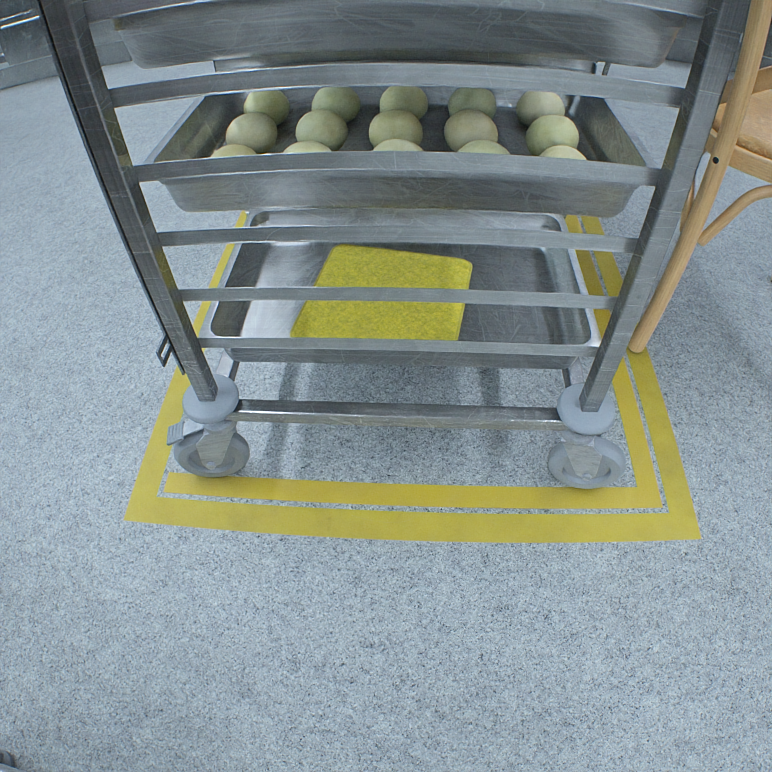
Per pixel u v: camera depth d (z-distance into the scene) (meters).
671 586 0.745
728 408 0.950
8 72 2.458
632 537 0.800
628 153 0.519
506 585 0.764
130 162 0.457
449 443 0.921
